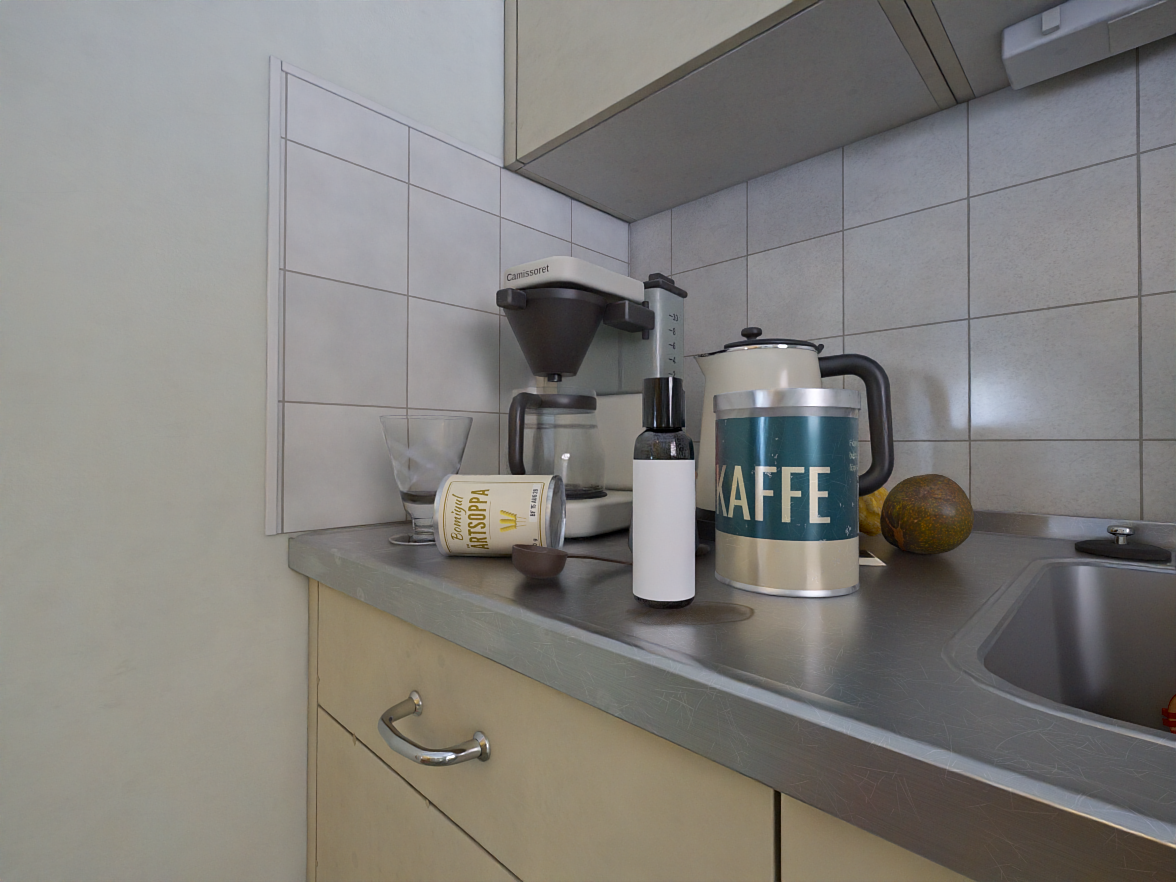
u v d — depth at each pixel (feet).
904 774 0.631
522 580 1.402
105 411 1.724
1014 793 0.561
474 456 2.673
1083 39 1.774
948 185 2.307
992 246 2.201
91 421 1.701
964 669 0.831
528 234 2.921
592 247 3.267
